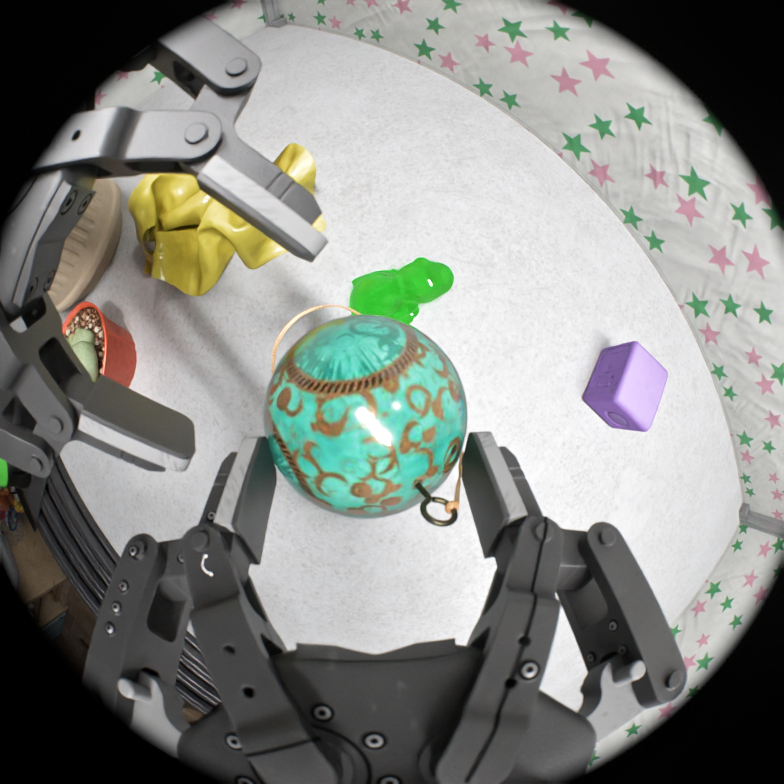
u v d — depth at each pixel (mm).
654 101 139
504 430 347
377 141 340
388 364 90
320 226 336
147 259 319
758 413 269
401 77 341
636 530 357
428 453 92
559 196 350
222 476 87
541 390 348
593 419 352
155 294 330
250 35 326
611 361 316
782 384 192
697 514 364
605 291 352
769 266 142
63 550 302
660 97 126
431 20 223
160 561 56
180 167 54
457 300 344
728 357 302
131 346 316
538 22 139
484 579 347
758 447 289
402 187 342
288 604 338
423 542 344
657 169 224
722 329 289
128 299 328
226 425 335
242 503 75
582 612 63
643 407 274
